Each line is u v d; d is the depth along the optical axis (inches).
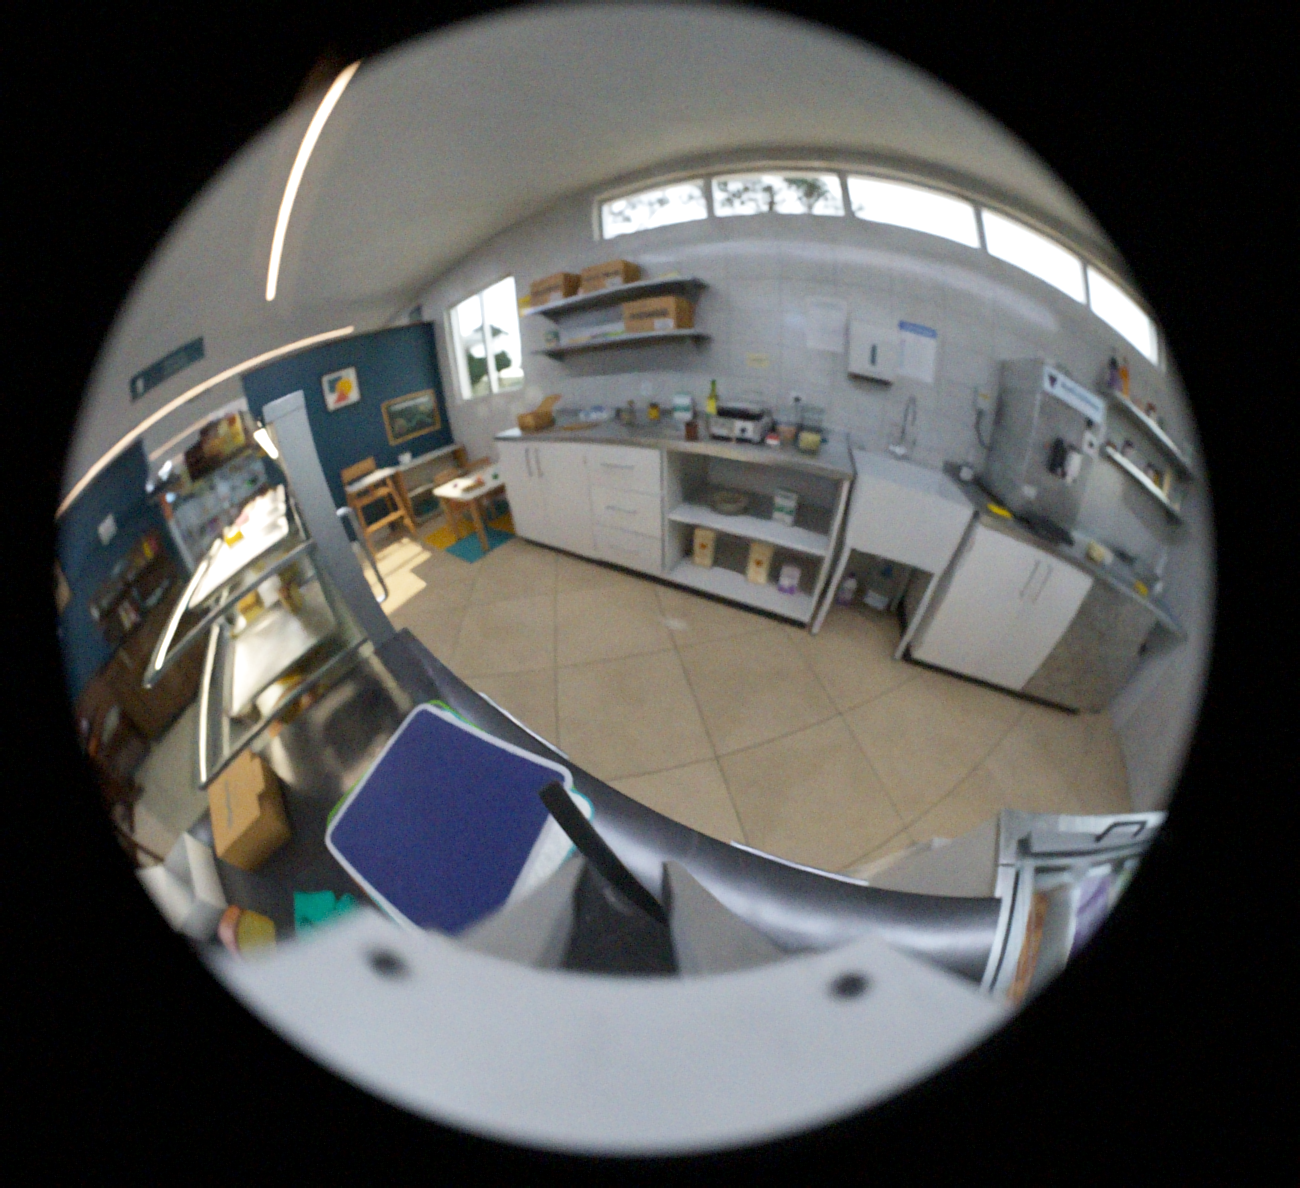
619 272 53.73
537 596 78.72
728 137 23.64
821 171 25.00
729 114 16.15
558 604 75.87
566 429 72.23
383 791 9.61
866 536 46.34
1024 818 4.98
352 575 14.93
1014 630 32.84
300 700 18.22
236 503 150.88
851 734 43.25
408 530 119.83
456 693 14.68
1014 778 24.49
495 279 78.32
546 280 61.51
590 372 82.35
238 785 5.47
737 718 49.30
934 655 45.81
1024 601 30.06
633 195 47.18
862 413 53.53
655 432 63.07
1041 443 21.91
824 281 41.79
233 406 70.22
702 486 79.93
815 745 43.08
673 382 72.78
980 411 36.01
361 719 12.70
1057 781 17.53
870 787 35.02
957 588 38.46
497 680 57.79
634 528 71.39
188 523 61.78
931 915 3.98
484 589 82.15
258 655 14.09
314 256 29.98
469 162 25.00
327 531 12.97
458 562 94.75
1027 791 20.90
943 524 36.85
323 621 17.63
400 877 6.72
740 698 52.45
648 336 60.78
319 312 63.37
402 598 80.39
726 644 62.99
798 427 62.70
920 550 41.40
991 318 24.21
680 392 73.40
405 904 5.86
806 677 54.31
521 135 20.80
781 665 57.33
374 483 102.12
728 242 45.70
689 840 9.08
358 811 8.50
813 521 62.64
